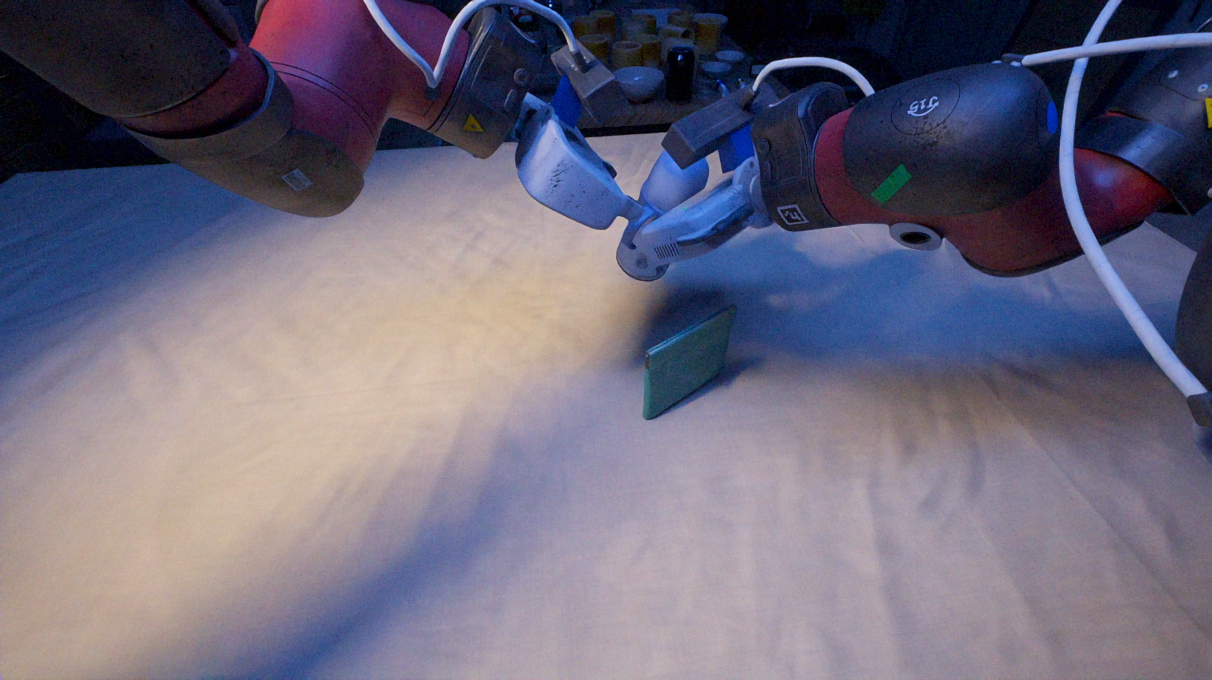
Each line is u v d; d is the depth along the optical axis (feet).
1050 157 1.026
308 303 2.291
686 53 4.024
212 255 2.557
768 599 1.397
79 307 2.274
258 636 1.334
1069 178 0.933
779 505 1.593
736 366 2.013
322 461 1.709
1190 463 1.698
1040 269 1.299
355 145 1.117
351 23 1.126
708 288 2.362
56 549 1.498
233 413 1.853
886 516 1.567
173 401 1.893
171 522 1.557
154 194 2.998
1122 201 1.195
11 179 3.134
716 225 1.363
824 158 1.230
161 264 2.504
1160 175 1.137
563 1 7.100
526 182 1.439
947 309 2.254
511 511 1.581
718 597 1.400
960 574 1.443
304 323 2.196
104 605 1.389
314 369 2.006
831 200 1.260
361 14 1.146
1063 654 1.301
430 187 3.053
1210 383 0.639
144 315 2.235
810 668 1.280
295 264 2.502
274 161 0.954
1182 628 1.343
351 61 1.112
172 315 2.235
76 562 1.471
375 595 1.406
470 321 2.204
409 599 1.398
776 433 1.786
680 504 1.596
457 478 1.663
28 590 1.417
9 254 2.566
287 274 2.444
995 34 8.554
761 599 1.397
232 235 2.686
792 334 2.142
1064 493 1.621
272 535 1.527
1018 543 1.506
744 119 1.492
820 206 1.295
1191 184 1.134
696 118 1.428
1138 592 1.408
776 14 6.400
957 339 2.119
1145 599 1.395
